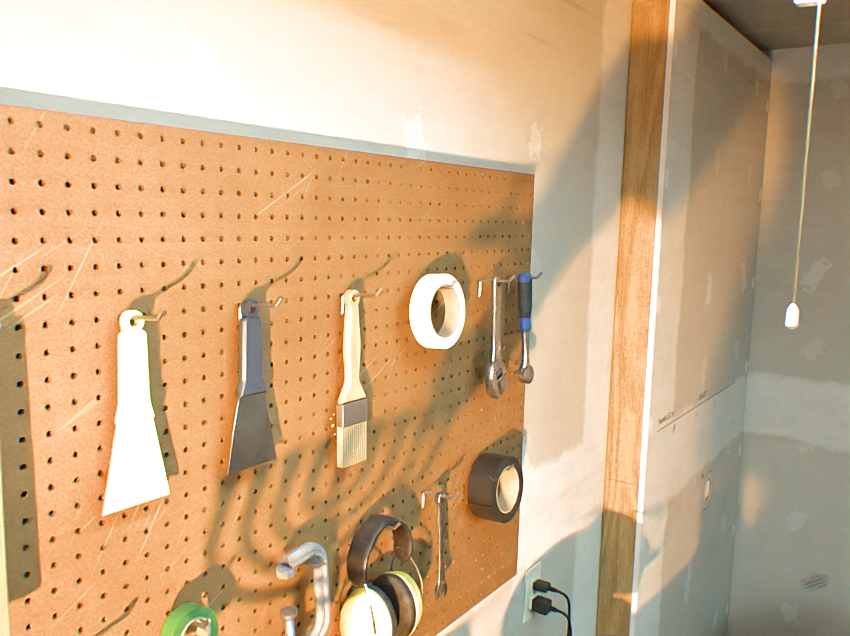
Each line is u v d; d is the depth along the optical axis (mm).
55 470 724
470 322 1314
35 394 702
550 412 1674
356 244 1050
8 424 684
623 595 1973
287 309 954
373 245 1081
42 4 700
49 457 718
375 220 1079
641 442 1912
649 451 1926
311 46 982
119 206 753
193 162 819
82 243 725
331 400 1038
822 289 2609
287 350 961
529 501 1629
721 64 2128
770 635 2800
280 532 981
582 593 1928
